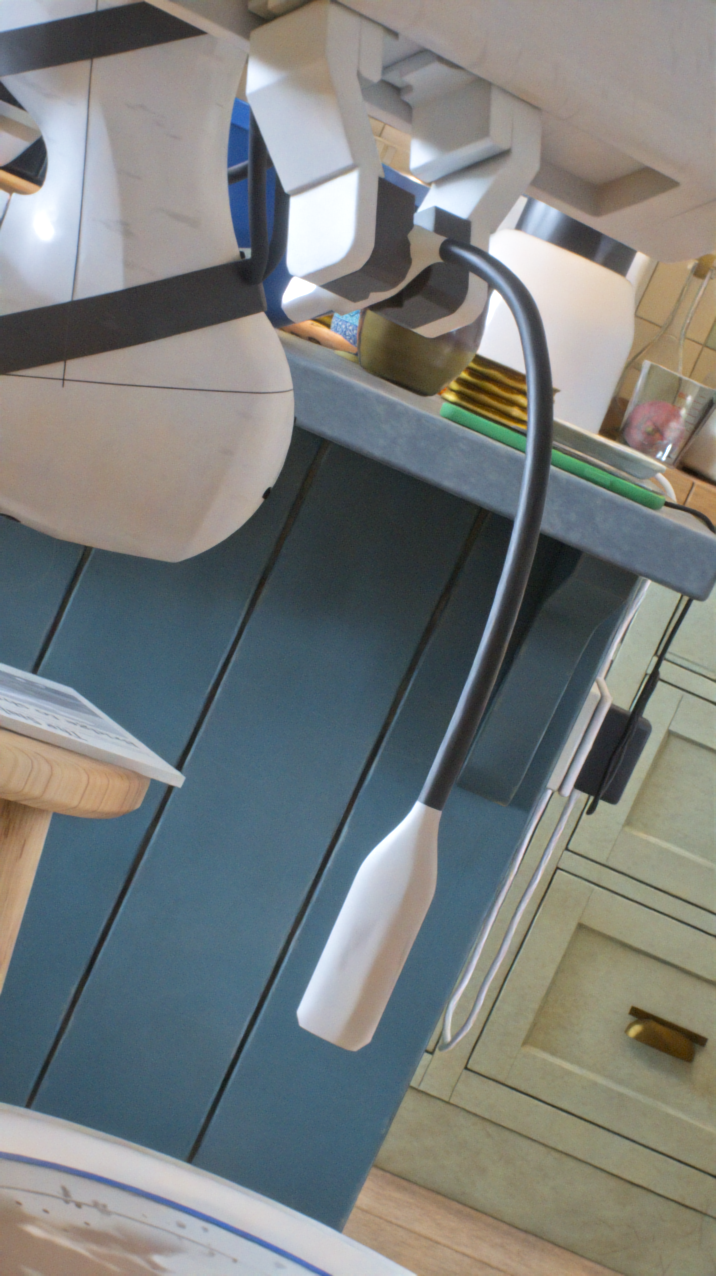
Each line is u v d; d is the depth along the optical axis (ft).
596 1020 14.297
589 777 9.101
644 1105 14.296
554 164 2.356
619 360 9.953
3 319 4.112
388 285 2.135
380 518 8.262
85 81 4.088
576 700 8.285
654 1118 14.299
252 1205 2.752
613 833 14.205
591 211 2.372
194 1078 8.386
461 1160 14.348
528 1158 14.339
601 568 7.462
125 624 8.300
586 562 7.463
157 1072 8.387
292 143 2.144
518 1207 14.358
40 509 4.230
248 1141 8.395
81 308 4.118
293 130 2.141
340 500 8.262
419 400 7.954
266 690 8.304
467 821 8.316
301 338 8.771
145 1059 8.386
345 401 7.272
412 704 8.297
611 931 14.240
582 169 2.361
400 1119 14.341
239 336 4.216
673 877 14.214
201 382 4.177
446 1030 9.823
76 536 4.273
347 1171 8.395
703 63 2.330
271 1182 8.402
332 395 7.272
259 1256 2.669
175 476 4.188
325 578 8.278
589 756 9.099
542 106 2.233
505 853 8.320
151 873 8.348
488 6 2.187
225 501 4.226
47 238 4.147
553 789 9.071
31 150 14.378
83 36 4.071
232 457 4.196
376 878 2.008
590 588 7.533
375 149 2.130
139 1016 8.377
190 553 4.294
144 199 4.125
